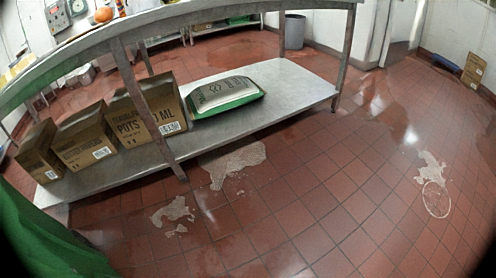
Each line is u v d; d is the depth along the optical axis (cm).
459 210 49.9
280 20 144.2
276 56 222.5
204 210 81.1
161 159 82.8
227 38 305.7
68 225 61.8
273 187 89.6
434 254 39.9
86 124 70.7
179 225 74.3
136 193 87.4
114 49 44.5
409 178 79.0
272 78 136.9
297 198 83.3
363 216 69.6
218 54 242.9
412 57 230.1
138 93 56.8
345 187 84.1
